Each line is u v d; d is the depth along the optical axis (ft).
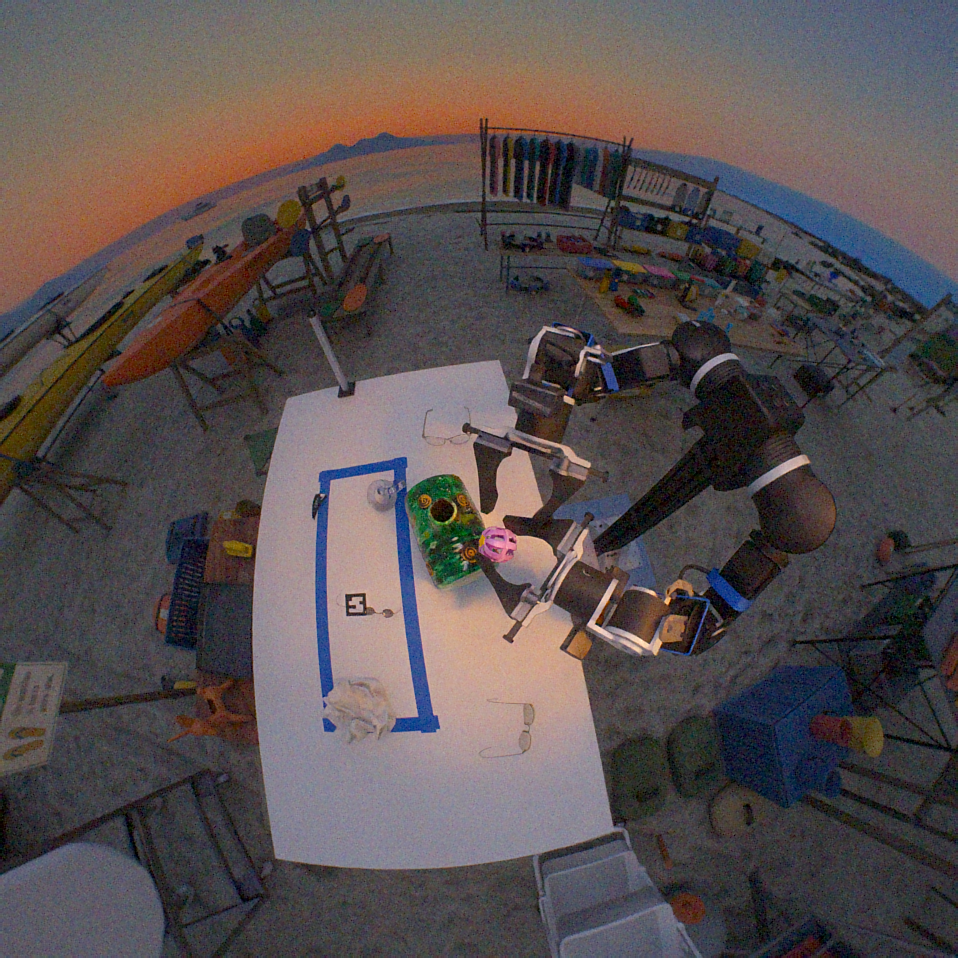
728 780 2.383
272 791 1.144
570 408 1.003
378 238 9.821
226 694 2.106
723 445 1.129
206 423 6.117
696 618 0.838
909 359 11.458
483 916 1.589
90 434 6.245
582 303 5.487
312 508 2.320
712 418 1.177
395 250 11.258
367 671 1.740
